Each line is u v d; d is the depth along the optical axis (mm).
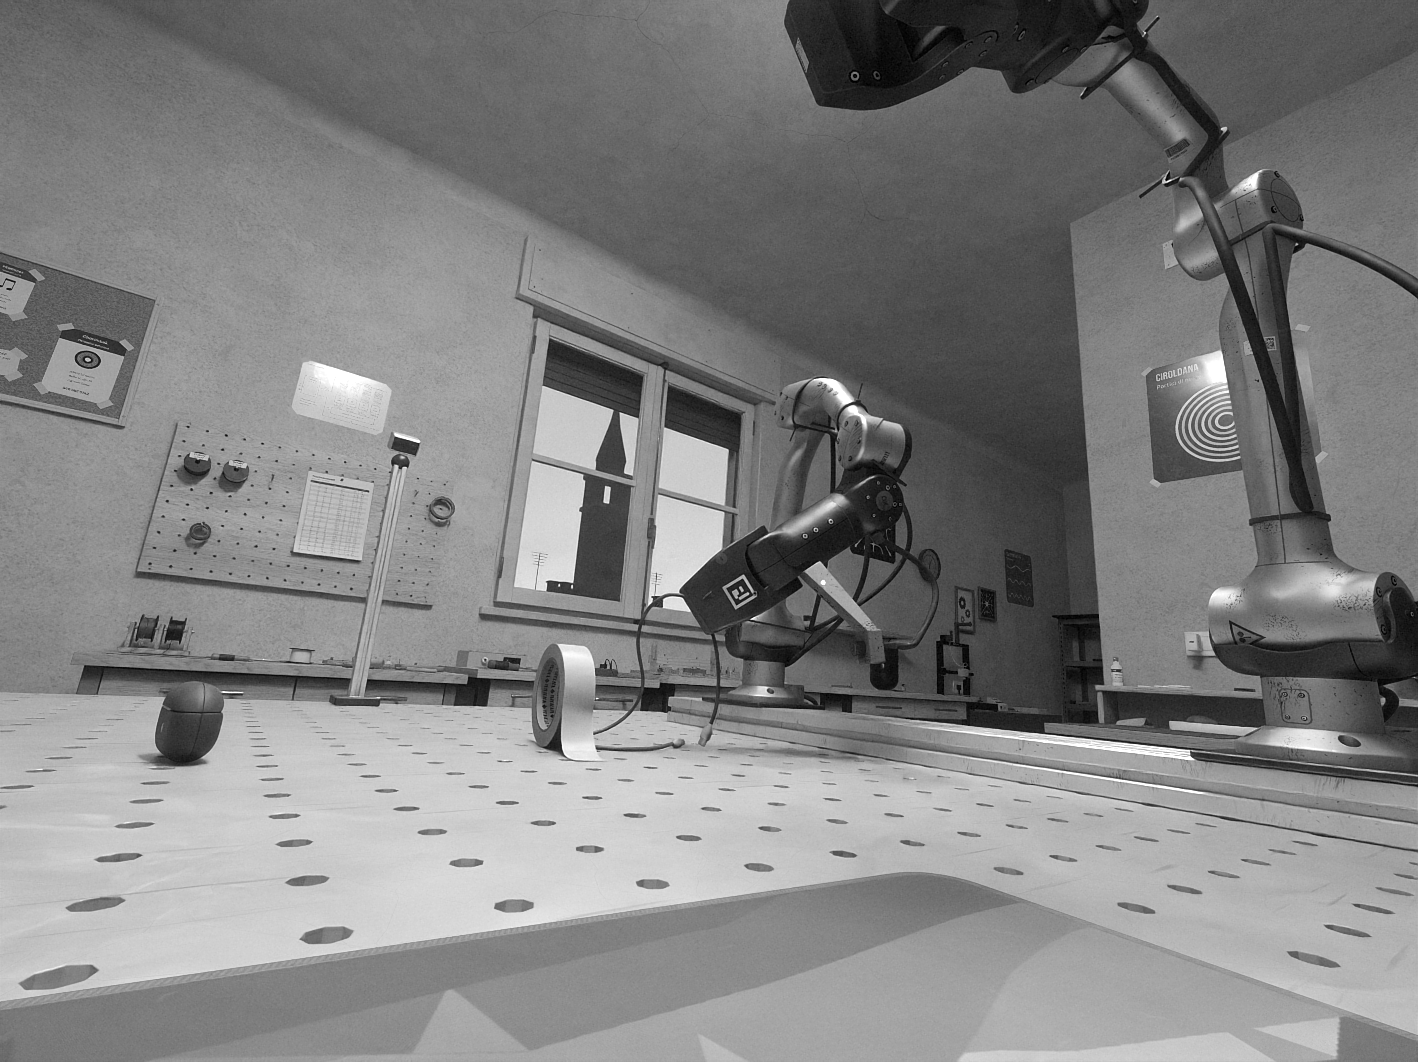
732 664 3274
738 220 2820
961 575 4703
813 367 3999
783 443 3745
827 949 178
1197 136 552
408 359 2507
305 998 134
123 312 1989
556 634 2717
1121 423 2380
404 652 2347
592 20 1996
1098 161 2383
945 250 2918
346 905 192
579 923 184
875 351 3831
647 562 3069
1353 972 195
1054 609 5522
